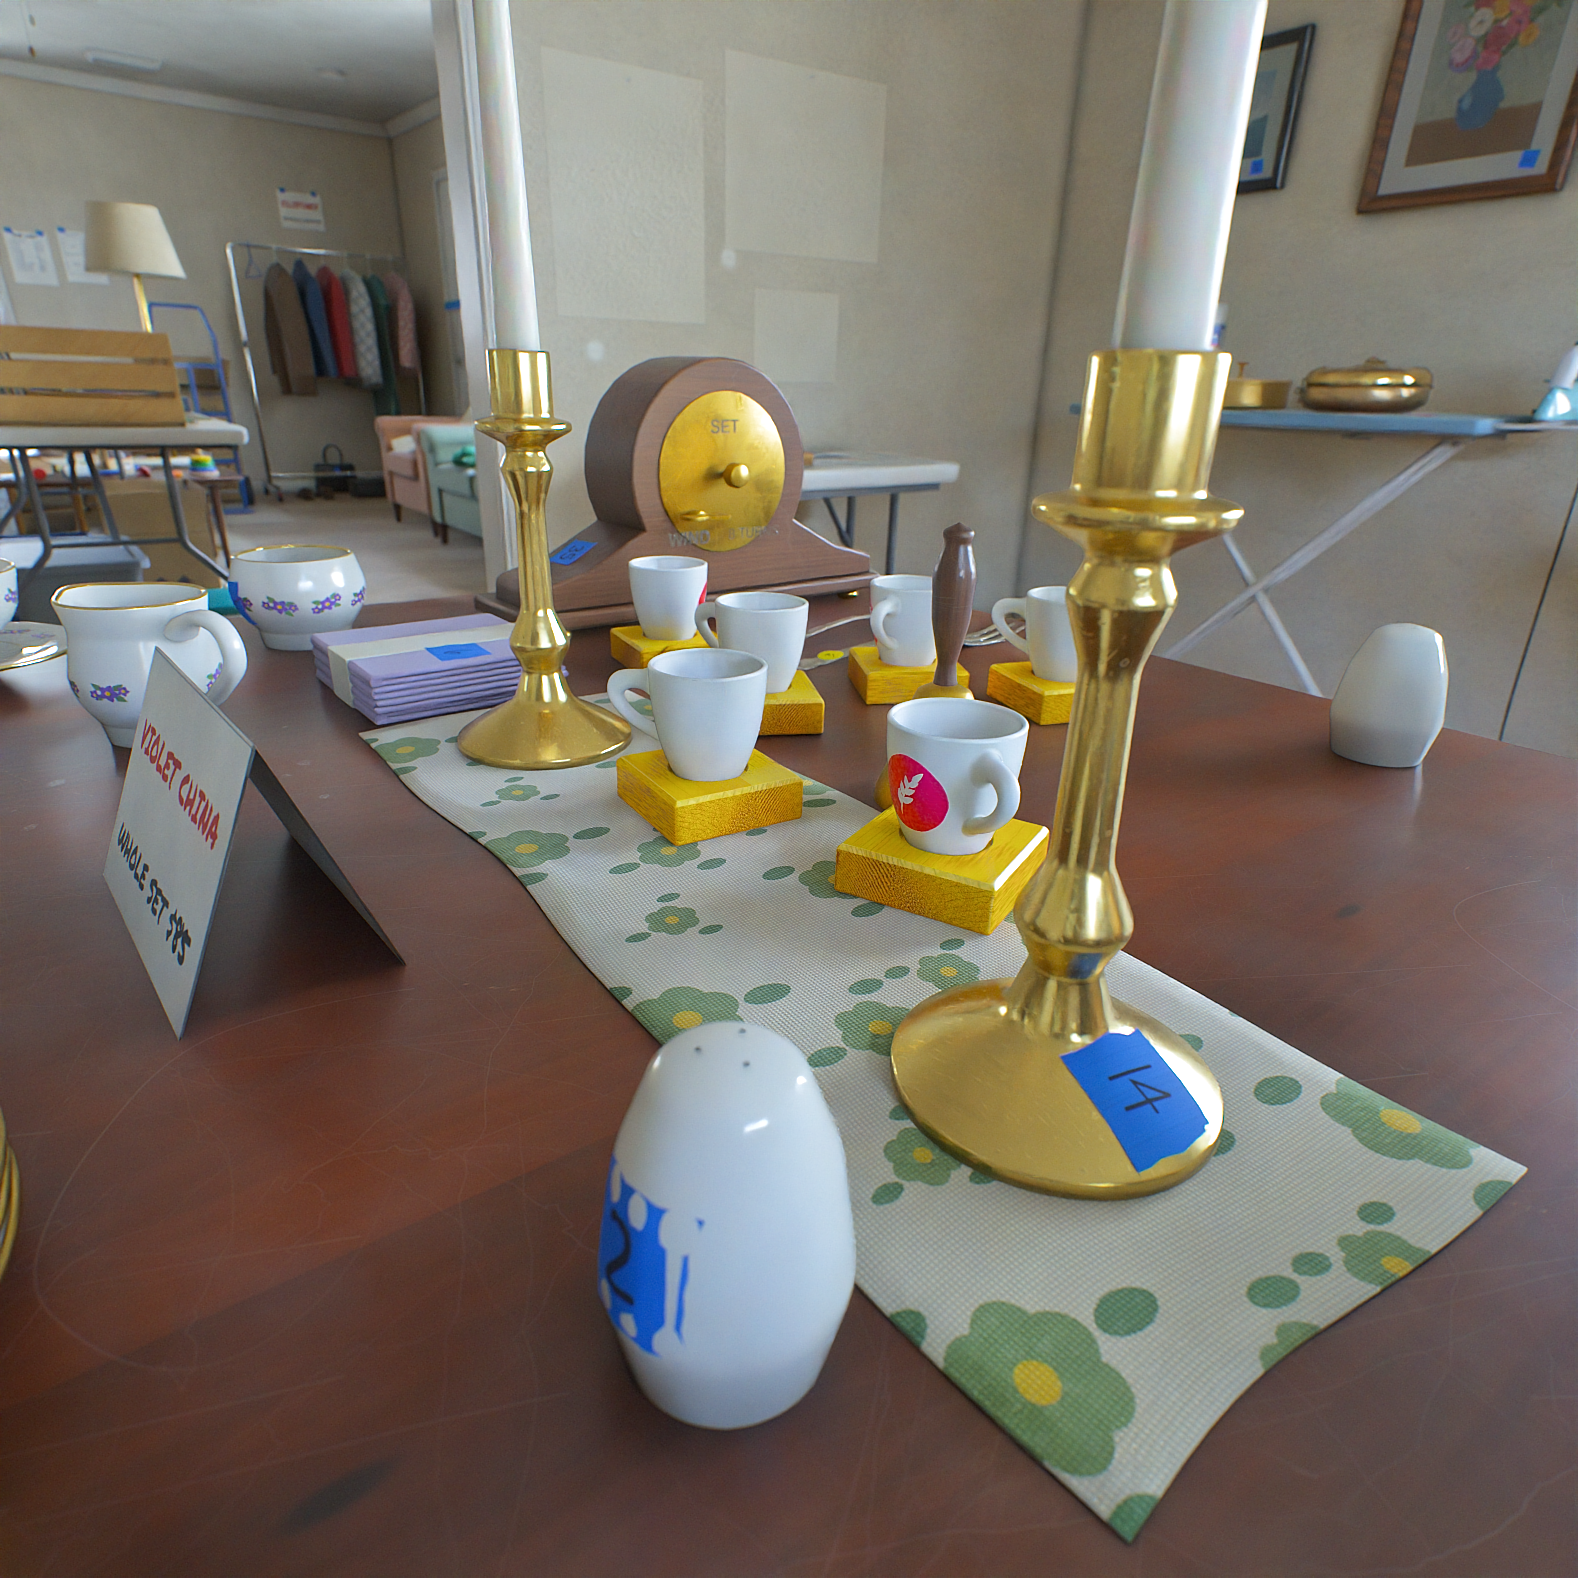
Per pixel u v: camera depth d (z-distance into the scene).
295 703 0.626
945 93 2.775
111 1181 0.264
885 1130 0.283
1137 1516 0.191
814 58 2.526
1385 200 2.436
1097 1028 0.283
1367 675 0.556
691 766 0.460
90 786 0.500
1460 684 2.535
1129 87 2.903
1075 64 3.001
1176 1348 0.223
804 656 0.758
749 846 0.451
